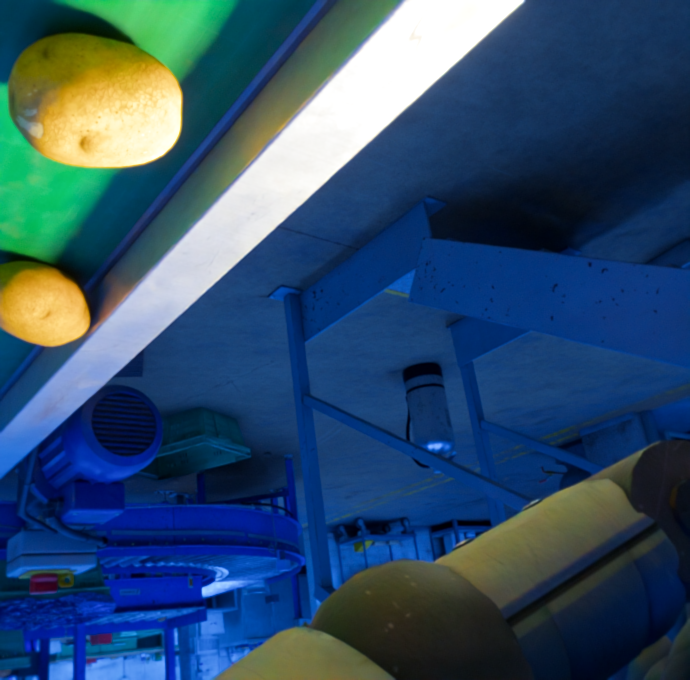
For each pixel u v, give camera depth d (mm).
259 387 3412
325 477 5278
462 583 57
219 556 3930
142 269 609
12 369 862
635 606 60
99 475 1073
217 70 472
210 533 3666
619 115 1891
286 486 5394
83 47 407
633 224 2424
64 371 760
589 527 62
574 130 1925
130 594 4137
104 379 793
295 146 473
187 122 513
